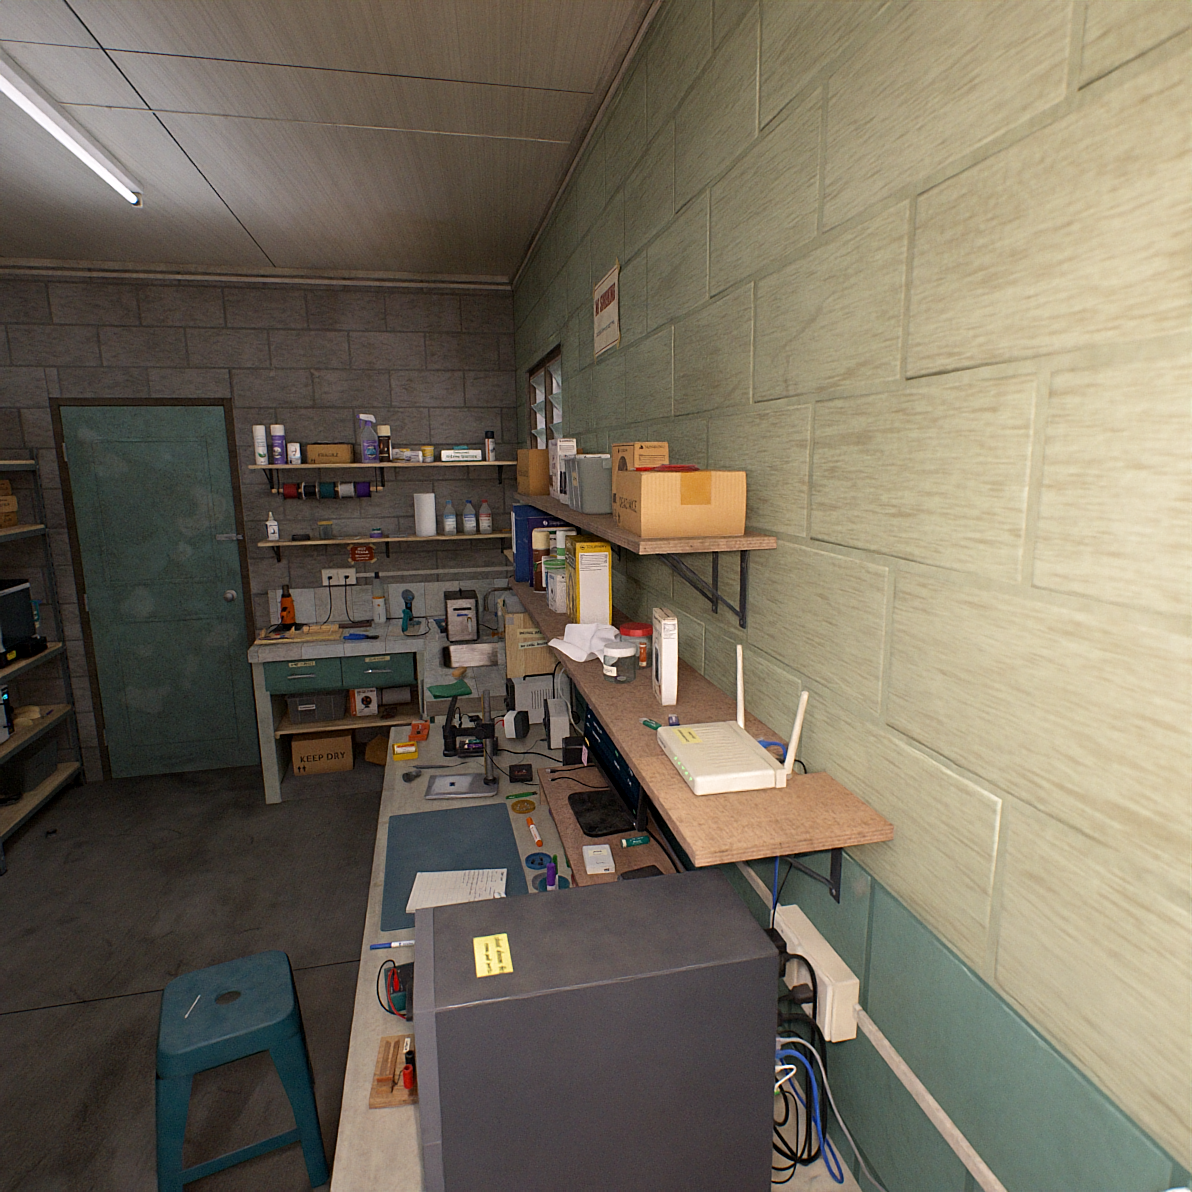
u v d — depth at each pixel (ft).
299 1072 5.786
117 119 7.092
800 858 3.713
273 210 9.747
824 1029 3.250
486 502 13.767
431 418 13.649
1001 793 2.357
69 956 8.723
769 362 3.755
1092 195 1.921
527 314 11.991
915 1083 2.827
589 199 7.367
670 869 5.236
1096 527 1.965
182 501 12.992
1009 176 2.183
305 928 9.180
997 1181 2.443
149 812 12.273
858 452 3.022
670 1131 2.922
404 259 12.241
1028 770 2.237
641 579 6.270
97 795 12.926
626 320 6.291
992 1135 2.474
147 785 13.297
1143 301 1.802
